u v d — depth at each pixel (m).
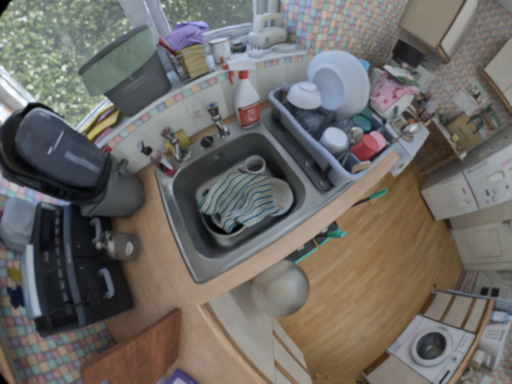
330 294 1.068
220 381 0.228
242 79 0.335
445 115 0.854
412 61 0.353
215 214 0.522
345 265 1.151
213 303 0.427
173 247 0.380
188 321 0.305
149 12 0.157
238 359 0.272
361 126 0.391
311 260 1.179
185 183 0.521
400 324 0.861
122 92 0.219
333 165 0.364
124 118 0.302
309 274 1.138
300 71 0.507
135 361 0.106
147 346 0.154
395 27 0.336
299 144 0.499
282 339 0.707
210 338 0.290
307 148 0.463
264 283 0.547
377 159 0.363
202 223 0.530
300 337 0.934
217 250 0.488
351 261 1.160
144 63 0.196
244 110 0.431
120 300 0.248
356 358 0.785
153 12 0.165
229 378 0.236
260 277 0.568
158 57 0.225
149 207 0.422
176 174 0.462
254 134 0.524
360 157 0.376
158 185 0.444
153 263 0.360
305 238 0.393
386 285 1.050
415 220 1.262
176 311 0.292
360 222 1.281
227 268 0.362
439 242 1.138
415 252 1.135
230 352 0.276
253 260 0.374
